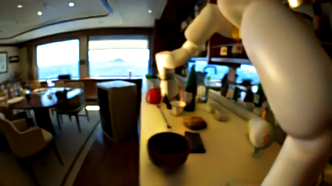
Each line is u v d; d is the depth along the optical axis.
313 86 0.061
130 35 3.478
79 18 1.985
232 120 0.680
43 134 1.026
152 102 0.889
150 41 3.561
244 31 0.152
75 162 1.321
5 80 2.213
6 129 0.562
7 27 1.125
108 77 3.624
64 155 1.384
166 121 0.639
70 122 2.278
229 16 0.270
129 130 1.989
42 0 0.963
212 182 0.295
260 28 0.117
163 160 0.295
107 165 1.391
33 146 0.802
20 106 1.002
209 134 0.541
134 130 2.073
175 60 0.533
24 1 0.754
